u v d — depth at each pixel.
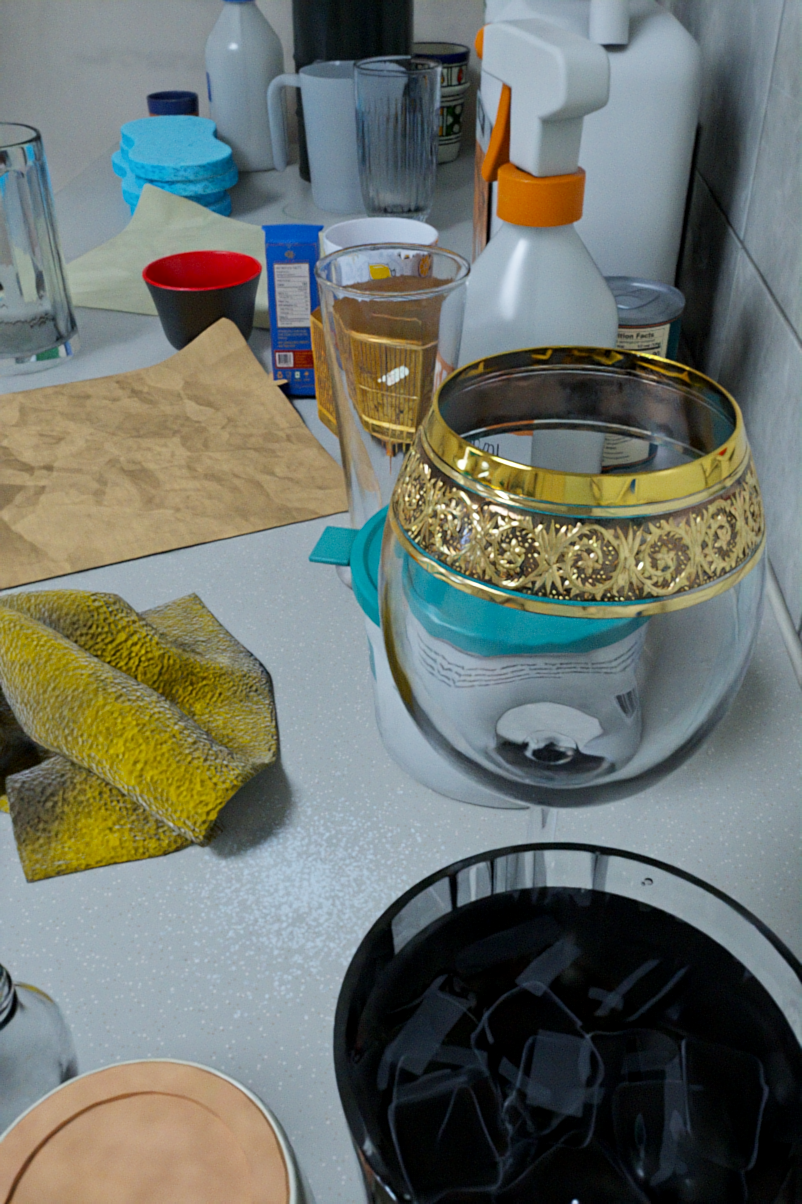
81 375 0.788
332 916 0.397
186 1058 0.351
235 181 1.089
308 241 0.687
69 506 0.633
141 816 0.428
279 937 0.389
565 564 0.211
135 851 0.419
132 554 0.590
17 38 1.328
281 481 0.656
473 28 1.286
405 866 0.415
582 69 0.459
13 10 1.311
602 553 0.210
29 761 0.460
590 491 0.207
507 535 0.214
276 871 0.413
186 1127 0.212
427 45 1.258
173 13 1.300
